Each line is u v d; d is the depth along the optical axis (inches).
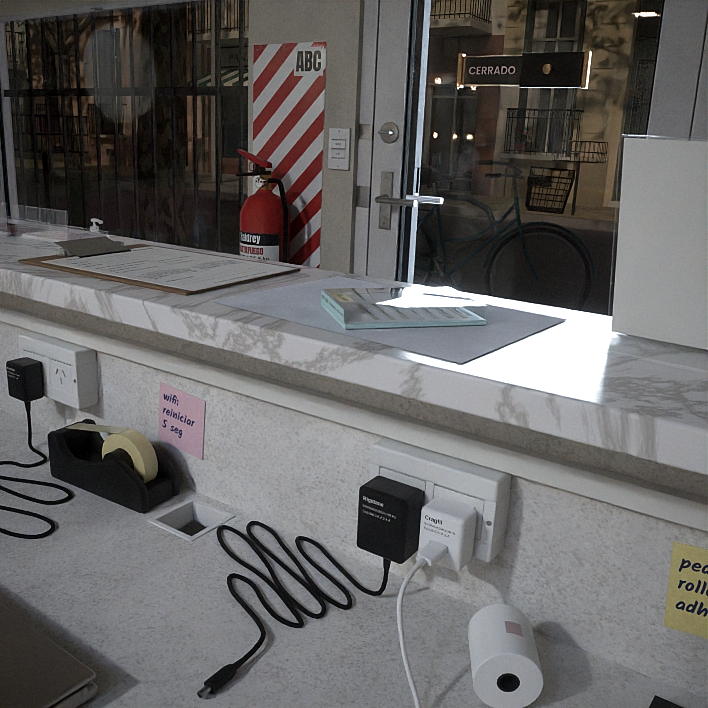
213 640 22.52
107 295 24.30
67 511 29.70
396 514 22.73
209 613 23.79
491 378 17.06
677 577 20.48
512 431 22.54
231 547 27.67
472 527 22.24
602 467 21.13
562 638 23.07
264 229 82.62
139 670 21.09
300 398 26.59
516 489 22.89
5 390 39.28
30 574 25.39
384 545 23.28
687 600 20.45
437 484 23.14
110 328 32.85
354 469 26.47
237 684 20.74
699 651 20.61
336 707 20.04
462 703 20.36
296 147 85.09
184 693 20.30
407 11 74.75
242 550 27.50
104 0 104.85
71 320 34.43
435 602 24.86
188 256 30.97
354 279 28.02
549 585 22.94
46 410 37.35
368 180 81.55
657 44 62.66
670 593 20.70
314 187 84.84
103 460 30.44
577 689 21.03
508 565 23.64
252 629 23.11
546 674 21.60
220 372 28.69
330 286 26.54
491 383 16.93
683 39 61.09
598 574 21.91
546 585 23.00
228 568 26.32
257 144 88.27
